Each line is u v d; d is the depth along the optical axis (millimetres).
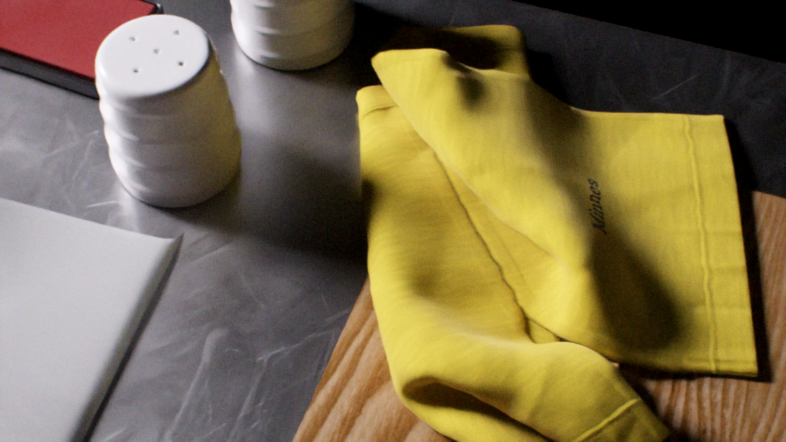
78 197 664
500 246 628
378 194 638
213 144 638
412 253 612
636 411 553
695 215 641
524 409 555
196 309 624
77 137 687
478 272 616
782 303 616
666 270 621
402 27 722
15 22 718
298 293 628
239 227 651
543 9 734
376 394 592
